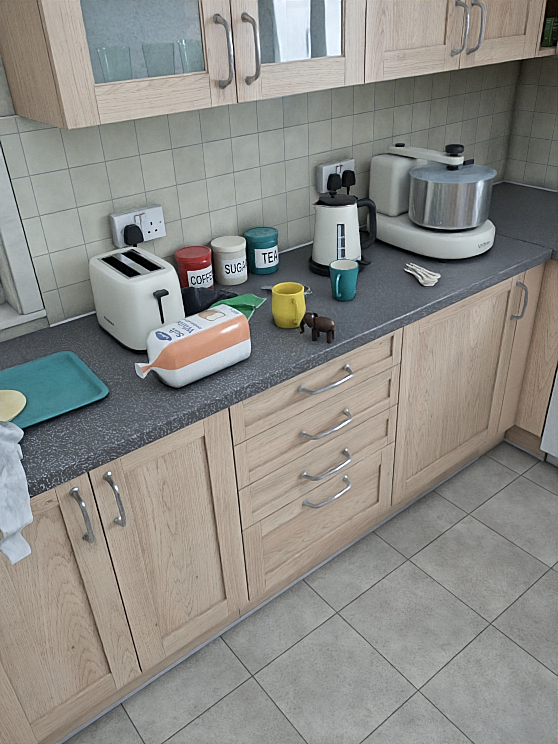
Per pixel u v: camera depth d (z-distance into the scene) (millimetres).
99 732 1645
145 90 1292
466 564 2072
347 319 1656
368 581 2030
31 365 1486
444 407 2086
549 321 2184
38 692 1426
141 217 1695
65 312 1707
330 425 1726
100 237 1686
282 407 1570
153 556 1488
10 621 1296
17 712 1398
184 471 1442
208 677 1766
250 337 1592
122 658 1549
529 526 2206
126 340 1533
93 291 1603
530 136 2593
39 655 1383
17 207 1529
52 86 1207
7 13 1259
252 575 1758
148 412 1319
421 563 2084
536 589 1974
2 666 1320
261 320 1673
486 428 2345
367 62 1629
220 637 1875
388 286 1830
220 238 1894
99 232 1679
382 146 2215
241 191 1914
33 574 1286
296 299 1583
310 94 1934
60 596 1355
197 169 1790
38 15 1140
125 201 1690
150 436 1278
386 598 1970
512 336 2175
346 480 1846
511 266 1921
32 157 1499
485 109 2493
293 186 2034
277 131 1911
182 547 1540
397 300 1745
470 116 2452
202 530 1562
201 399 1353
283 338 1579
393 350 1761
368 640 1845
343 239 1864
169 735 1630
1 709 1365
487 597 1957
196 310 1716
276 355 1506
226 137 1808
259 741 1607
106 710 1686
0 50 1371
